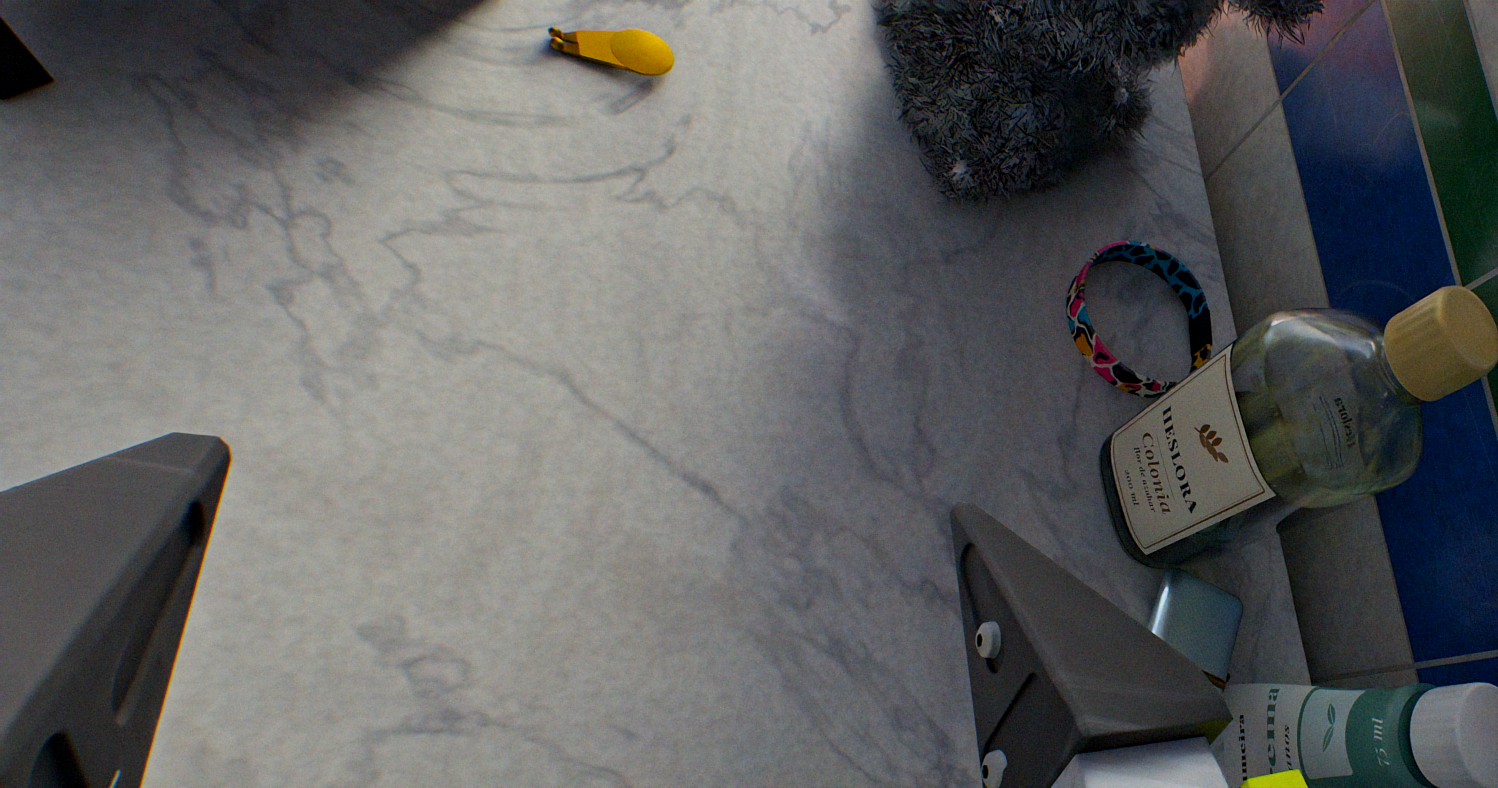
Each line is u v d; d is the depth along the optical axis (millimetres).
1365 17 343
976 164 301
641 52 263
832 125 299
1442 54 313
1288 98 385
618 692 220
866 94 311
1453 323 212
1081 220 356
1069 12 250
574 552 222
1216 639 325
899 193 308
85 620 67
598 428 233
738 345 261
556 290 235
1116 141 366
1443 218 317
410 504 205
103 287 185
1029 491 307
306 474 196
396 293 214
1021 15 249
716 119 275
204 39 205
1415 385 222
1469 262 308
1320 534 384
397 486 205
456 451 213
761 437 257
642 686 223
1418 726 228
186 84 201
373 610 197
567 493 225
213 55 205
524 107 243
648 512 235
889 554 271
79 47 192
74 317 181
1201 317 367
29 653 63
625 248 249
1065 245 348
